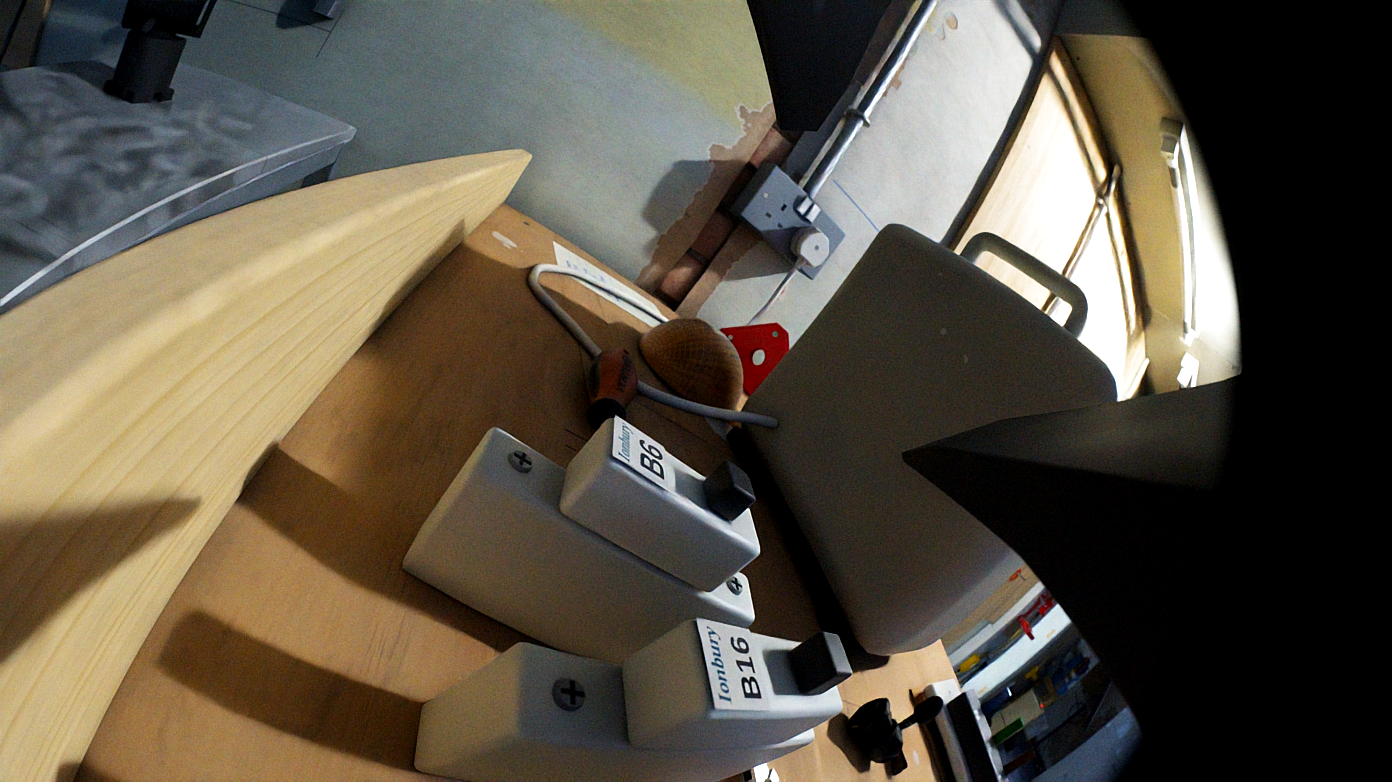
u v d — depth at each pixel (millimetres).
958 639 1142
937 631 165
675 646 61
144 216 155
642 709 59
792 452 264
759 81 467
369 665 87
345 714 74
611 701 63
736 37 441
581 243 603
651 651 65
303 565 97
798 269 563
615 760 60
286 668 75
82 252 116
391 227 115
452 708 71
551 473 104
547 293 355
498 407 198
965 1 300
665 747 57
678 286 627
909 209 512
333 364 139
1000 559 125
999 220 463
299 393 114
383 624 97
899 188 500
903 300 218
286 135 338
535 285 335
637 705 60
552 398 230
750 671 58
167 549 60
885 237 241
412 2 449
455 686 76
